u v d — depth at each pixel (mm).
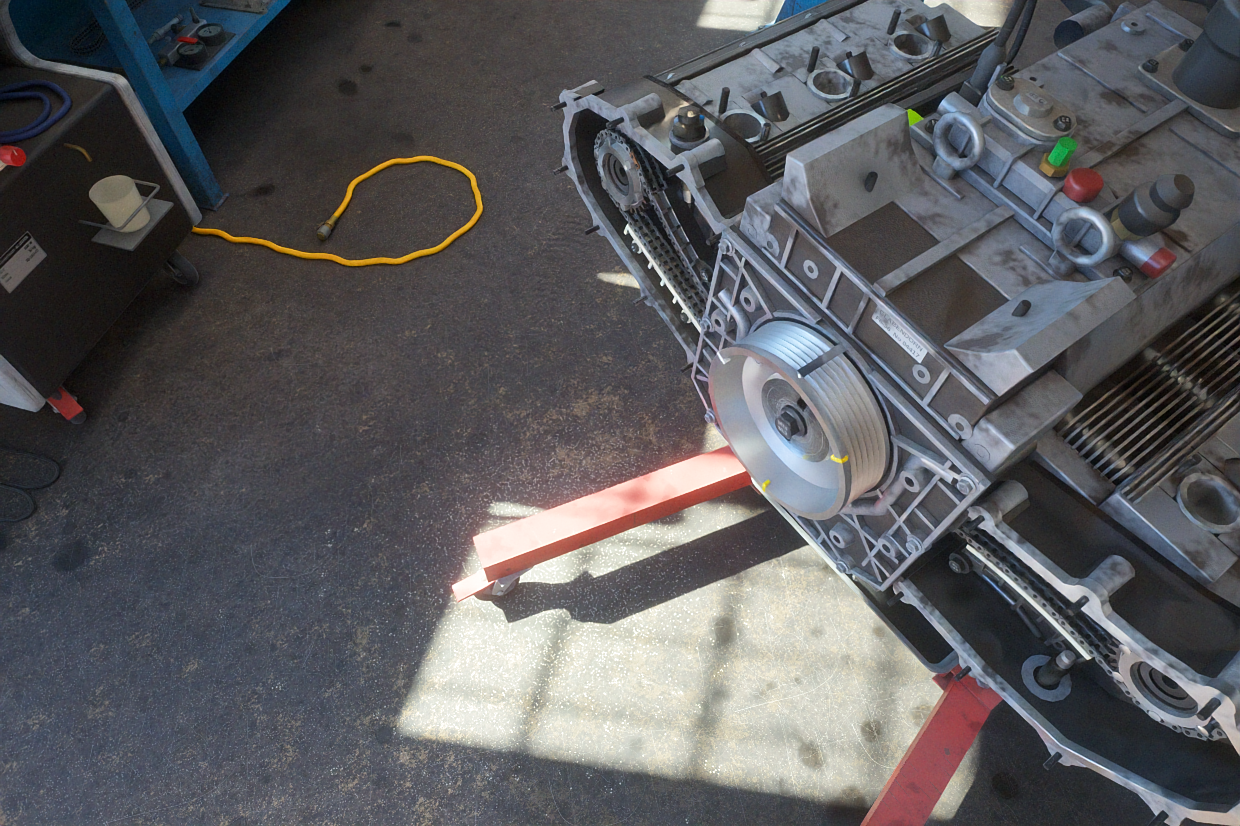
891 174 642
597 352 1822
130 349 1830
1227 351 708
